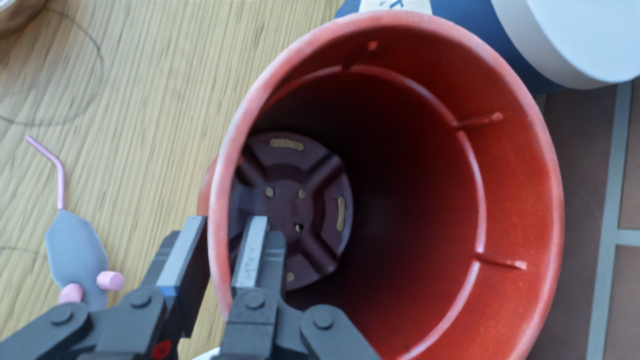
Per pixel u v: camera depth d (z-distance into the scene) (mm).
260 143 305
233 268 289
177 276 124
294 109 257
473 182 233
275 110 237
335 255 324
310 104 251
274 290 125
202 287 145
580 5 190
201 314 285
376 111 250
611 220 263
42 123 252
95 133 263
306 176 316
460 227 242
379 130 268
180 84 286
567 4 186
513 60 205
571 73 193
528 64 203
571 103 307
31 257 247
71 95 259
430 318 226
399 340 220
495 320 204
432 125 235
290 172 311
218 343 289
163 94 281
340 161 324
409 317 234
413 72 208
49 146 253
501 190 222
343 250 327
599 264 263
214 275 133
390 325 235
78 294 223
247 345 102
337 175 327
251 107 140
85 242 237
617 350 243
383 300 259
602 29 196
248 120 139
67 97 258
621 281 250
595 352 253
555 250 198
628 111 270
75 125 259
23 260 245
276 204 303
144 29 277
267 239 145
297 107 253
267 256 138
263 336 105
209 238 133
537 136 197
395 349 214
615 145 272
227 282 135
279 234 148
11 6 210
